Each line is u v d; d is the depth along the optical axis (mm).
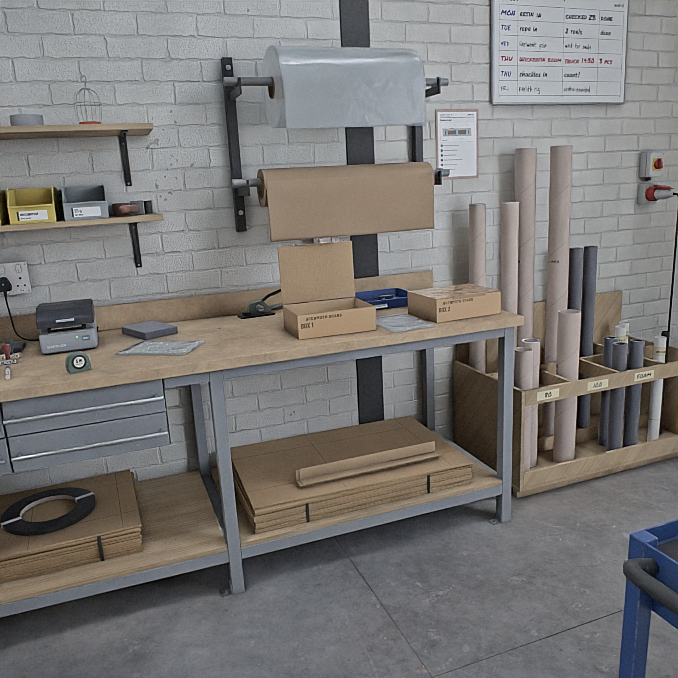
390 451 2567
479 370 3134
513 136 3080
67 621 2170
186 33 2471
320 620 2112
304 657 1947
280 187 2452
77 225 2242
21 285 2415
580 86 3132
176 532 2334
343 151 2796
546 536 2529
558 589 2200
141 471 2782
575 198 3287
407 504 2457
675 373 3002
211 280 2713
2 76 2285
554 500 2806
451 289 2537
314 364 2190
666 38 3277
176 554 2190
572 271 3176
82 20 2337
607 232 3408
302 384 2965
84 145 2429
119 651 2013
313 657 1945
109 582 2096
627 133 3316
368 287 2957
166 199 2578
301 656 1952
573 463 2892
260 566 2435
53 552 2107
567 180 2934
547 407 3228
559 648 1923
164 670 1922
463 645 1960
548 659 1882
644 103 3315
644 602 971
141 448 2039
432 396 3167
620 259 3479
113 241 2541
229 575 2291
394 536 2593
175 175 2570
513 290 2977
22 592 2016
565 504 2767
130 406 1998
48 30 2305
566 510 2717
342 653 1955
